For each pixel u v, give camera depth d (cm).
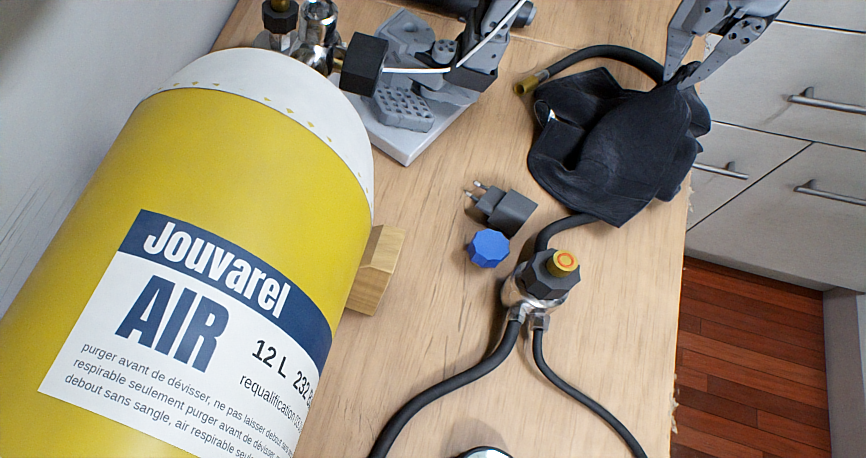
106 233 28.1
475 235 50.7
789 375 140.0
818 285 148.4
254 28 65.8
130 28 47.2
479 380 48.1
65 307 26.3
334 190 32.6
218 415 25.8
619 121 54.7
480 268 52.8
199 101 31.6
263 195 29.6
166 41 54.0
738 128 111.1
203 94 31.8
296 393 30.4
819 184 116.6
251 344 27.5
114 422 23.8
